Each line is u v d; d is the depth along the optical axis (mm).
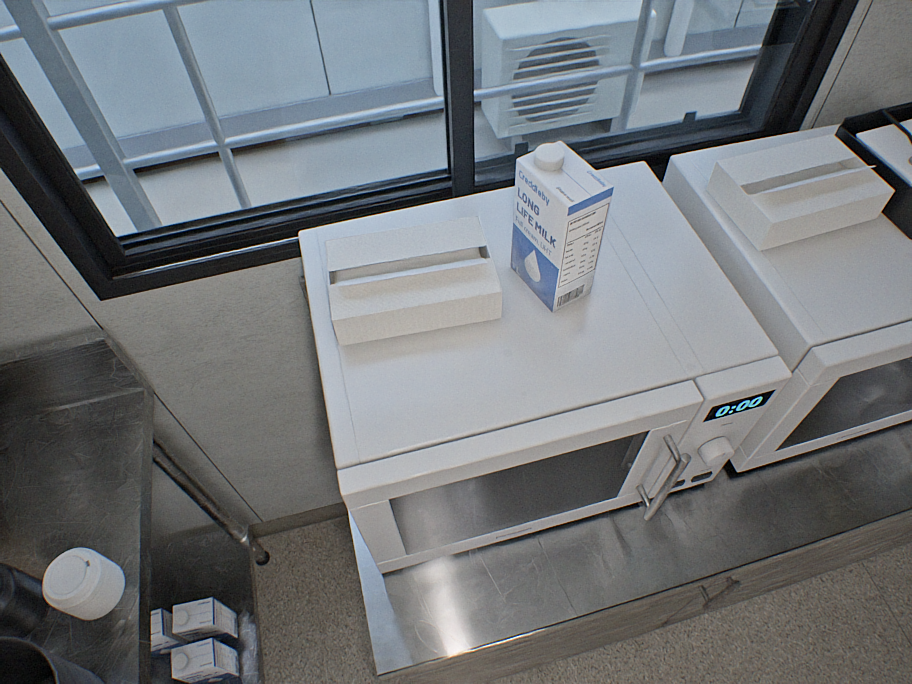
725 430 761
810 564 1290
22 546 912
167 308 996
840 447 960
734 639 1607
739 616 1641
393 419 665
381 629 831
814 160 817
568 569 869
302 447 1468
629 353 703
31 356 942
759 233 777
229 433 1338
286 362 1192
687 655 1590
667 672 1569
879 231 804
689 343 709
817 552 1169
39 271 870
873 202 784
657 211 839
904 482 921
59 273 881
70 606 795
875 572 1688
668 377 683
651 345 709
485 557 884
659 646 1607
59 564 819
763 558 865
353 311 690
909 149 823
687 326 723
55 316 945
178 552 1582
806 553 1135
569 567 871
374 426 660
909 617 1612
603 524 905
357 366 707
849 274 761
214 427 1305
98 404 1059
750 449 876
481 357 708
